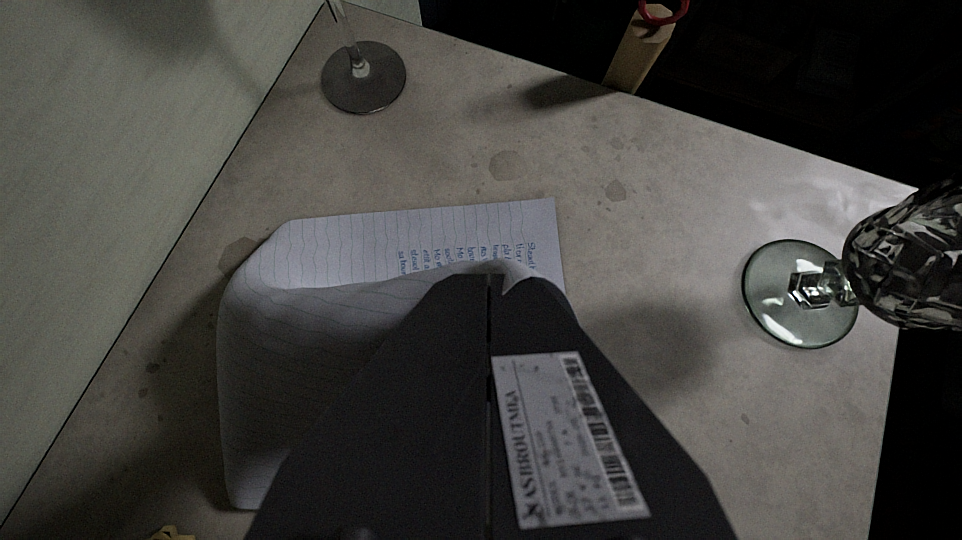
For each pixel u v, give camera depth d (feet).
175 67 0.620
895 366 3.530
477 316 0.293
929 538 3.198
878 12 3.500
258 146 0.777
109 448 0.645
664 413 0.643
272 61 0.802
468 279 0.338
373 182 0.754
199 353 0.680
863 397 0.644
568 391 0.229
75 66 0.500
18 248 0.515
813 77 3.446
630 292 0.693
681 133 0.768
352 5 0.859
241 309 0.507
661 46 0.679
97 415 0.658
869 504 0.606
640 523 0.168
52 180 0.522
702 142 0.763
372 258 0.712
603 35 3.948
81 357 0.652
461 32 4.504
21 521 0.621
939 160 3.691
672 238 0.716
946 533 3.038
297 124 0.788
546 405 0.221
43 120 0.490
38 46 0.460
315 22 0.849
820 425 0.635
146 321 0.695
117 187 0.605
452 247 0.714
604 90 0.795
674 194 0.737
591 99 0.791
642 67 0.728
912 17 3.343
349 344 0.435
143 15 0.551
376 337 0.425
